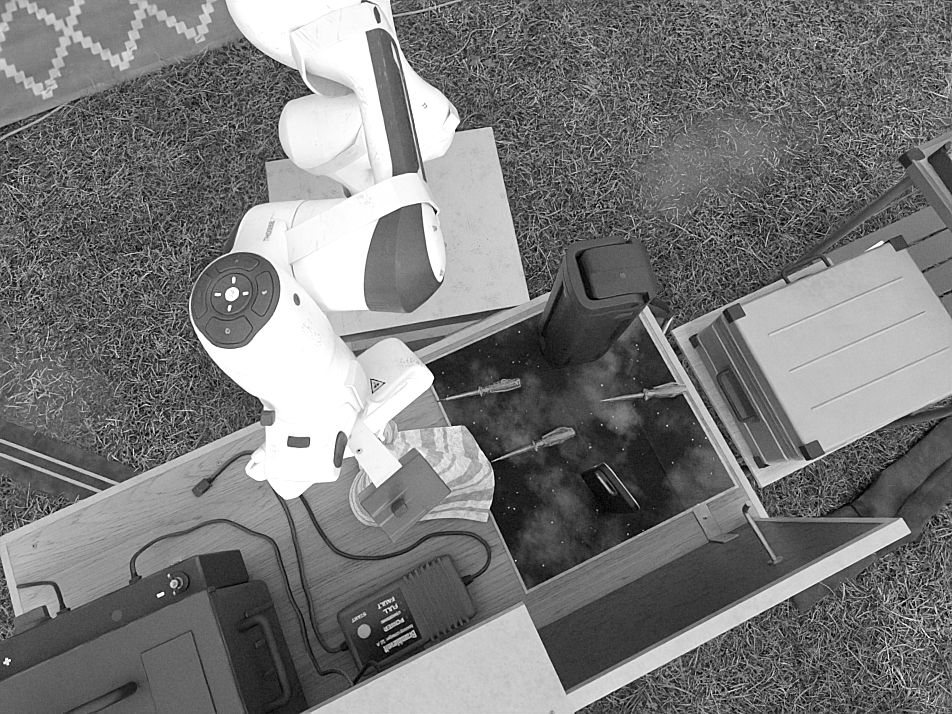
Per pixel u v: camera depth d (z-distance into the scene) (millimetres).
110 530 956
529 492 969
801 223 1905
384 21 504
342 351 531
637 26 2097
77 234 1896
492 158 1273
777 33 2089
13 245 1880
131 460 1715
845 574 1614
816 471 1706
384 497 522
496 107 2015
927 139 1983
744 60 2063
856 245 1559
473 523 958
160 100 2023
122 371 1779
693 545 949
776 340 1127
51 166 1958
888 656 1567
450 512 947
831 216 1902
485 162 1271
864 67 2046
